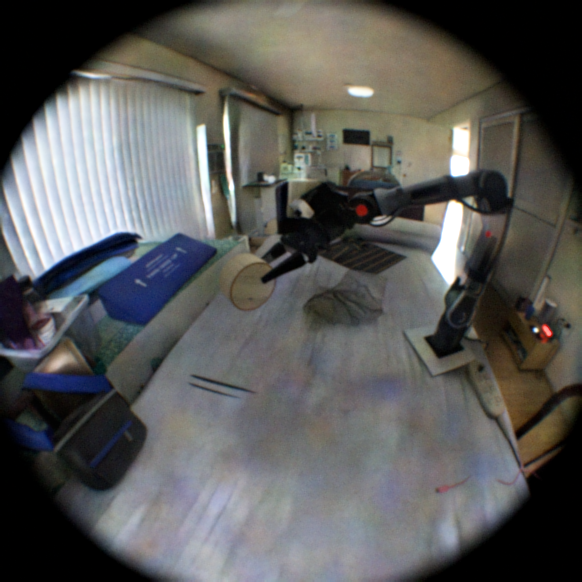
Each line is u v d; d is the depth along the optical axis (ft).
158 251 2.782
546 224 3.410
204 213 7.275
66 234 2.846
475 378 1.313
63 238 2.805
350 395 1.464
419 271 2.895
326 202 1.453
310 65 5.948
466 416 1.155
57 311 1.267
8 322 0.918
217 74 5.695
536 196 3.649
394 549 0.555
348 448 1.133
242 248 3.645
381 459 1.041
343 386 1.525
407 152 10.468
